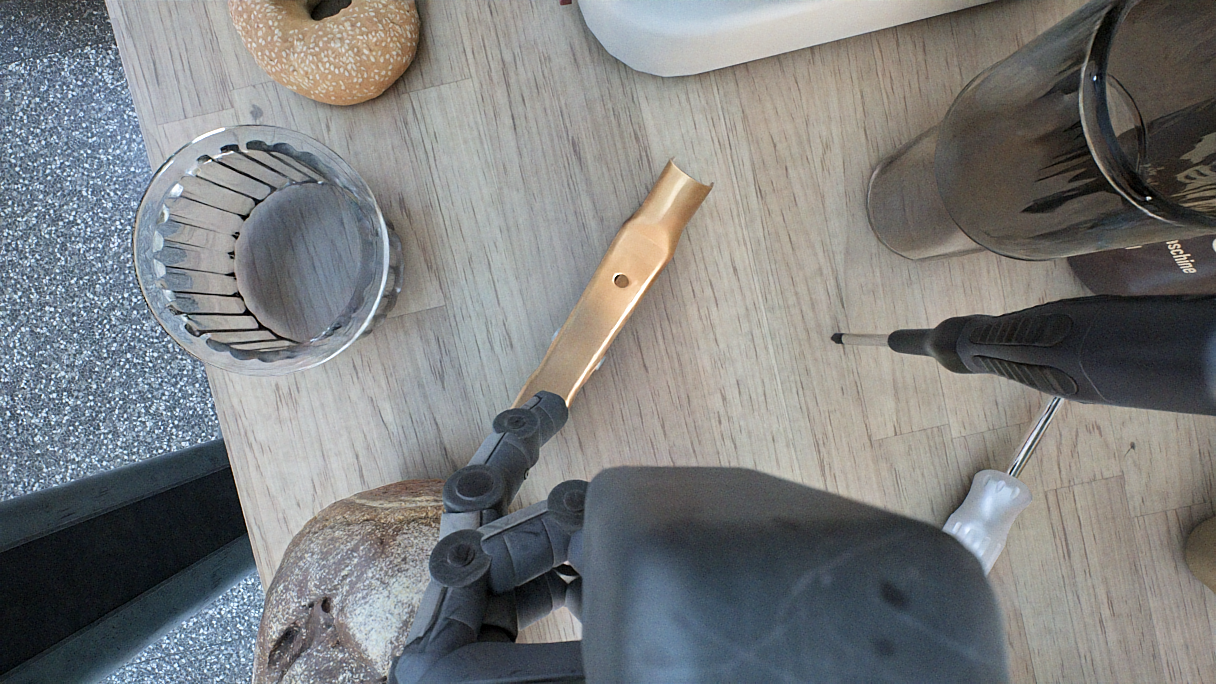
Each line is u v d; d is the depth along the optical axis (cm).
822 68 23.4
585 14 21.7
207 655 117.8
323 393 24.0
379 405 24.0
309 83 21.4
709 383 23.9
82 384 115.4
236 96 23.5
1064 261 23.7
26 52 112.6
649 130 23.5
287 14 21.0
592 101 23.4
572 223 23.7
